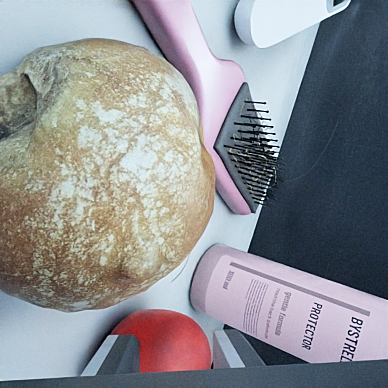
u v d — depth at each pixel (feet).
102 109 0.328
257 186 0.860
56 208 0.311
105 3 0.482
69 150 0.317
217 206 0.929
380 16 1.219
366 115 1.161
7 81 0.359
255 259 0.888
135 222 0.341
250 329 0.829
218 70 0.672
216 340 0.324
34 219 0.312
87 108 0.325
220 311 0.859
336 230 1.116
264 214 1.229
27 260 0.325
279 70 1.074
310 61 1.291
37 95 0.344
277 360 1.100
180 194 0.365
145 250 0.360
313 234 1.143
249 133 0.764
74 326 0.579
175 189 0.360
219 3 0.716
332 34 1.279
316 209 1.158
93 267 0.341
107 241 0.334
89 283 0.356
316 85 1.259
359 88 1.191
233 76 0.727
